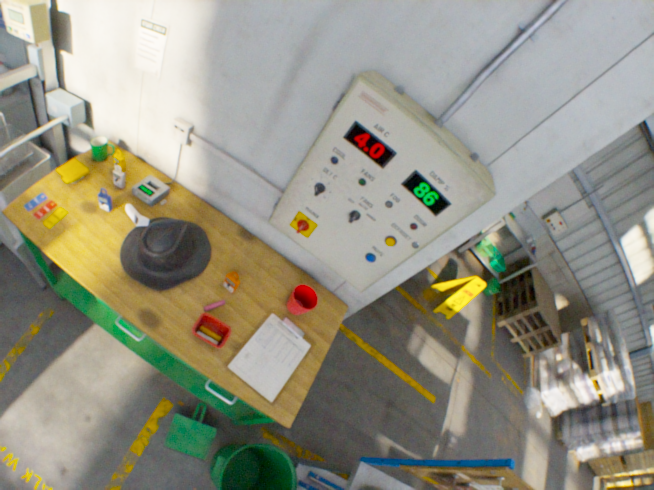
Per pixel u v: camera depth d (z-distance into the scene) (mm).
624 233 2475
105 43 612
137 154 1067
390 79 521
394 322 2662
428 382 2613
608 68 235
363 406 2196
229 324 1012
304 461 1593
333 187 704
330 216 785
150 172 1071
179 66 662
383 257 816
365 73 455
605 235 2712
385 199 665
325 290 1256
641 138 1532
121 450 1395
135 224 971
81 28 557
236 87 684
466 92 423
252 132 804
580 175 2414
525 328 3596
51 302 1449
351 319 2434
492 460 644
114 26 549
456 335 3085
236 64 618
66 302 1497
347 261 895
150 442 1485
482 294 3773
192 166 1017
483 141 535
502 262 3825
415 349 2675
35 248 999
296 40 513
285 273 1193
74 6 476
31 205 788
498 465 617
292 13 451
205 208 1131
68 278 1356
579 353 3304
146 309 898
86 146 1128
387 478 1166
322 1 405
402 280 1037
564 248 3336
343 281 1190
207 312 991
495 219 678
